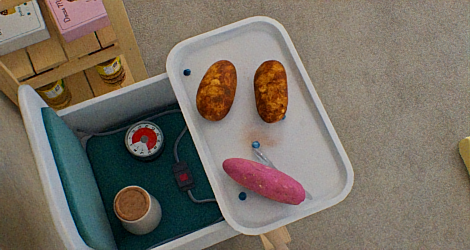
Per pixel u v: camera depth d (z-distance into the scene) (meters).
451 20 1.931
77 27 1.331
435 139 1.781
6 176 1.111
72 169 0.941
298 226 1.680
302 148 1.050
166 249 0.996
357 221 1.687
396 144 1.773
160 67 1.853
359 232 1.676
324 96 1.826
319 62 1.868
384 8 1.943
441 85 1.846
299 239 1.667
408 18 1.931
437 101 1.826
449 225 1.687
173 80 1.077
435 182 1.732
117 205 1.030
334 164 1.041
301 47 1.886
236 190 1.021
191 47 1.115
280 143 1.053
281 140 1.055
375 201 1.709
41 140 0.845
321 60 1.871
